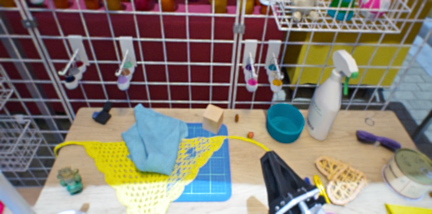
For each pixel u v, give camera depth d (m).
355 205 0.662
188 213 0.630
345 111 0.887
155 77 1.431
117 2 1.234
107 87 1.461
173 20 1.247
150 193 0.655
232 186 0.683
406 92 2.158
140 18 1.246
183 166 0.711
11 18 1.208
